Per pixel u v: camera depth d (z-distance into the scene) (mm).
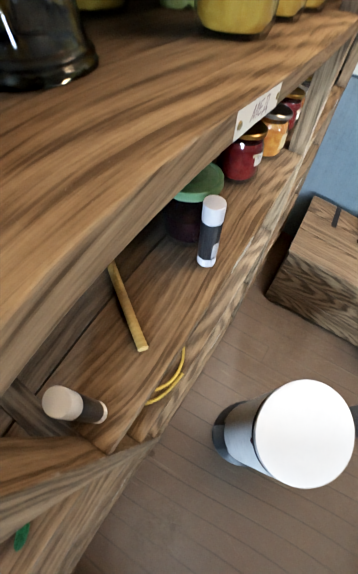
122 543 1034
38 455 162
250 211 491
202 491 1177
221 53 190
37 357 341
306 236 1308
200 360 1024
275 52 204
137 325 359
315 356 1555
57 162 99
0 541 120
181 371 648
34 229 80
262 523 1100
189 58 178
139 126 114
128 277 416
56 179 93
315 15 328
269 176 551
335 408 758
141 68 162
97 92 137
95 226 83
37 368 334
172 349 359
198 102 130
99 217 84
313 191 1555
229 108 128
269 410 760
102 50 188
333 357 1554
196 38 216
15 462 131
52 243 77
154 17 267
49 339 355
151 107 125
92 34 218
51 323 85
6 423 293
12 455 136
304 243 1283
